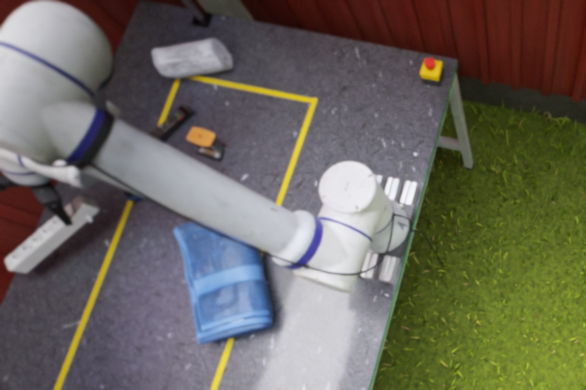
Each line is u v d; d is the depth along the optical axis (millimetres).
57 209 1245
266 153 1523
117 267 1435
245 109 1556
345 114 1557
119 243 1451
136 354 1379
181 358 1379
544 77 2094
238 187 934
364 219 1171
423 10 1870
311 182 1504
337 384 1369
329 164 1518
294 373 1374
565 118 2350
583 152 2320
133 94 1562
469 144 2146
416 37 2014
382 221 1266
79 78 703
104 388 1357
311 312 1413
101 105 944
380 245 1366
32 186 1173
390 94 1576
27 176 1118
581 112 2313
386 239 1355
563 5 1703
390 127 1550
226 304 1318
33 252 1323
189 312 1408
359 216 1159
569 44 1884
